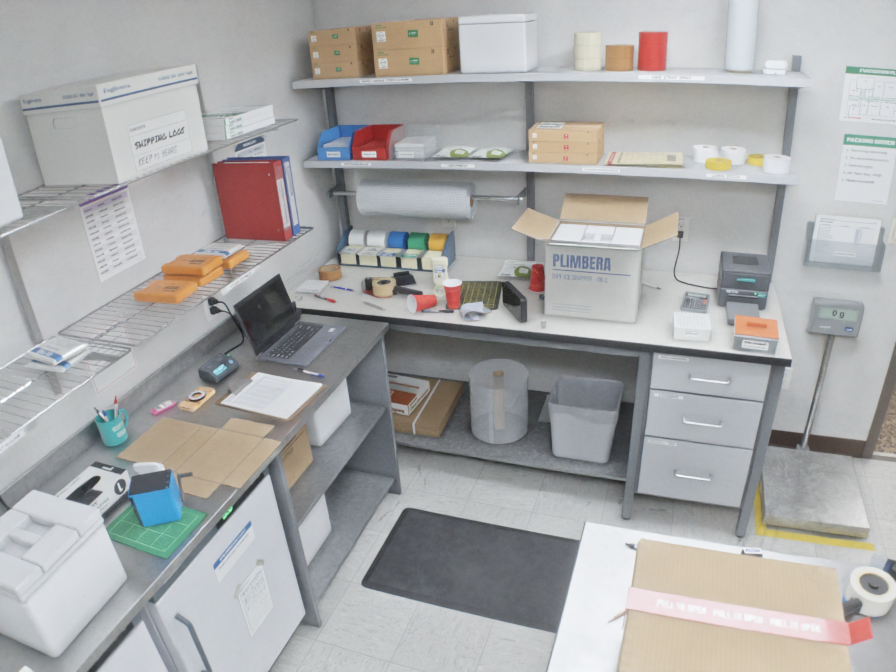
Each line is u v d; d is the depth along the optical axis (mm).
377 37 2632
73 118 1588
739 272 2508
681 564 1118
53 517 1388
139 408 2211
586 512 2896
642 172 2510
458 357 3609
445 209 2943
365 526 2794
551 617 2395
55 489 1833
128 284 2141
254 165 2317
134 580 1511
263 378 2328
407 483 3162
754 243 2779
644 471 2660
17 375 1763
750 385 2325
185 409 2180
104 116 1553
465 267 3150
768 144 2571
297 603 2313
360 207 3089
